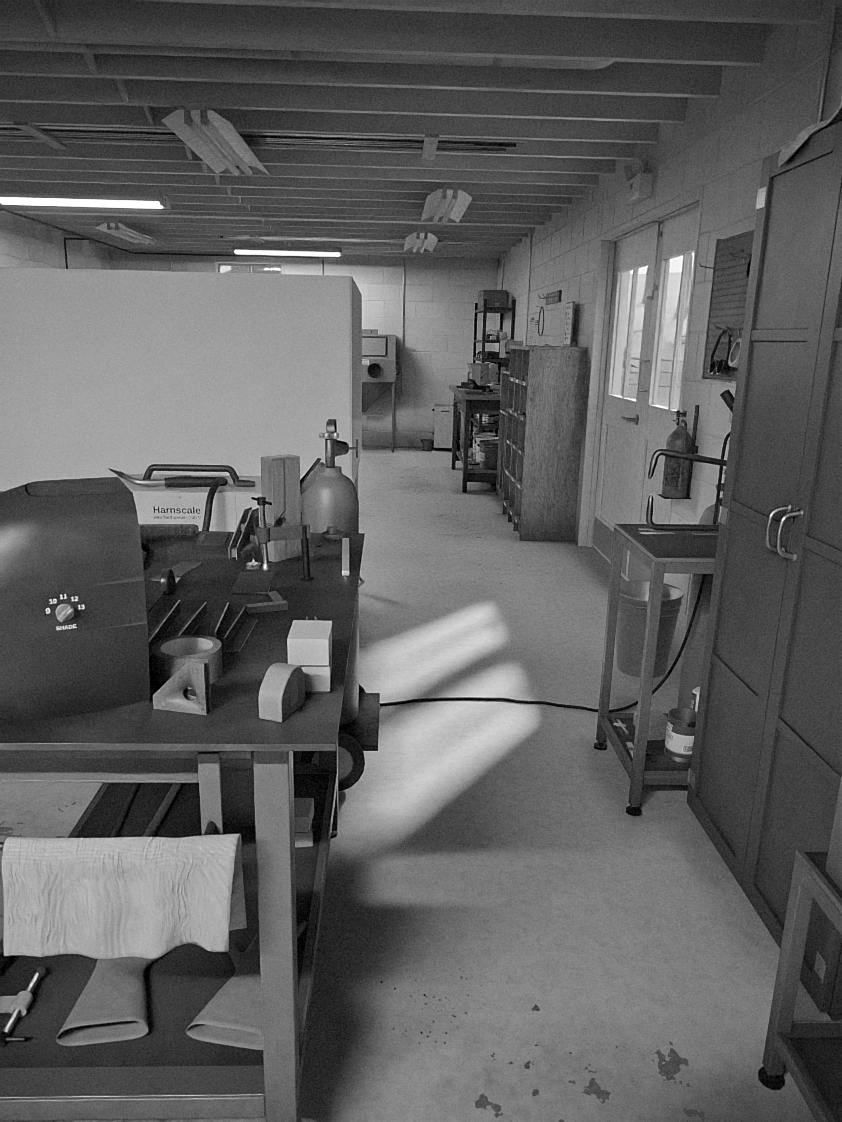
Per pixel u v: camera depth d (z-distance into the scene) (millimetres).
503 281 9791
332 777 2246
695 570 2283
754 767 1956
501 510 6906
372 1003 1755
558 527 5844
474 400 7493
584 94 3705
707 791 2261
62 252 8688
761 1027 1714
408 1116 1501
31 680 1071
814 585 1706
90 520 1063
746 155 3093
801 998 1793
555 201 6086
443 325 10458
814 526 1709
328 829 2008
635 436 4754
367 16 2885
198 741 1063
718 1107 1532
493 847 2305
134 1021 1433
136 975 1500
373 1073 1587
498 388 8125
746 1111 1525
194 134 4020
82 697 1114
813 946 1693
